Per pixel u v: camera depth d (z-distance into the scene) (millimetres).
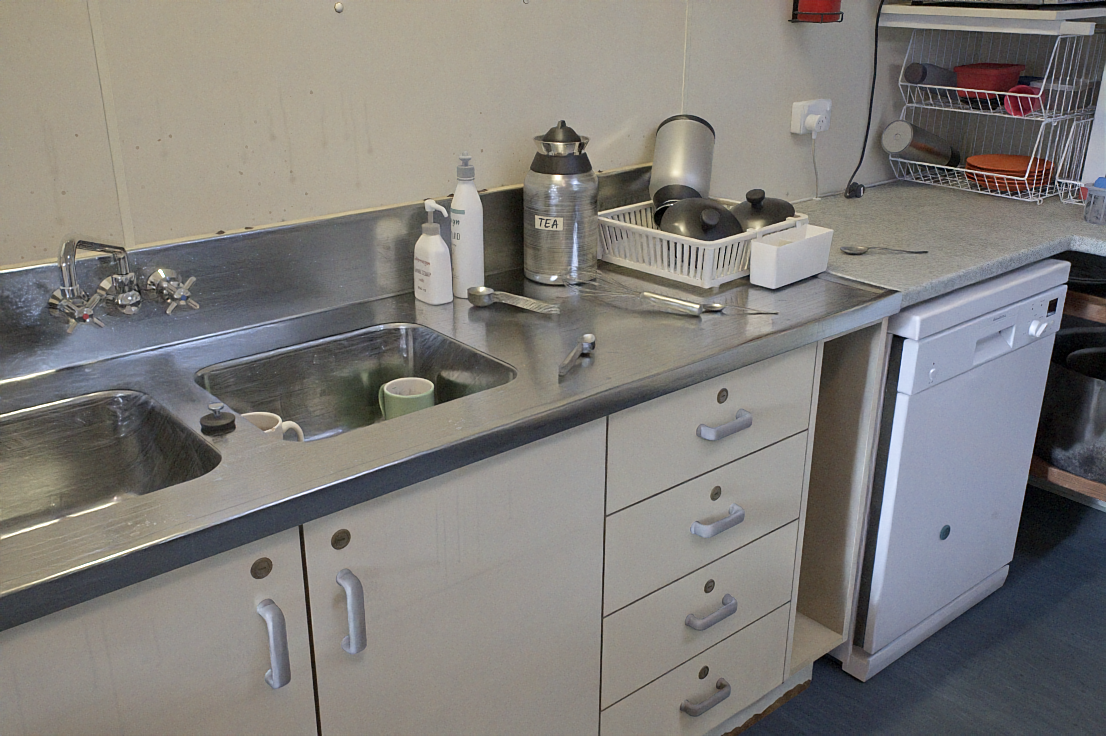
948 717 2196
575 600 1603
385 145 1823
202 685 1209
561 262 1951
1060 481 2596
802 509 1960
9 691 1063
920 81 2669
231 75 1614
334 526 1266
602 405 1487
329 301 1824
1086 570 2726
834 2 2333
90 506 1509
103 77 1494
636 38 2130
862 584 2225
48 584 1035
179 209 1620
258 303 1738
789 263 1946
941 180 2885
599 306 1856
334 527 1266
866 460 2063
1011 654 2396
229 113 1629
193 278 1583
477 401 1458
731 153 2419
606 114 2135
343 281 1831
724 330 1740
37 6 1420
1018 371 2315
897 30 2701
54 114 1470
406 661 1408
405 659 1405
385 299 1886
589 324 1765
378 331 1760
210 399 1459
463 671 1485
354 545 1294
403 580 1363
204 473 1356
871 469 2131
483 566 1451
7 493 1437
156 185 1587
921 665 2355
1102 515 2993
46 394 1472
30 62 1433
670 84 2229
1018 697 2258
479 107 1928
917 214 2506
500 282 1988
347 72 1738
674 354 1634
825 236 2008
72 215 1523
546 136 1922
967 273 2072
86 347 1576
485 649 1502
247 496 1200
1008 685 2295
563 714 1664
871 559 2191
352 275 1840
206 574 1170
